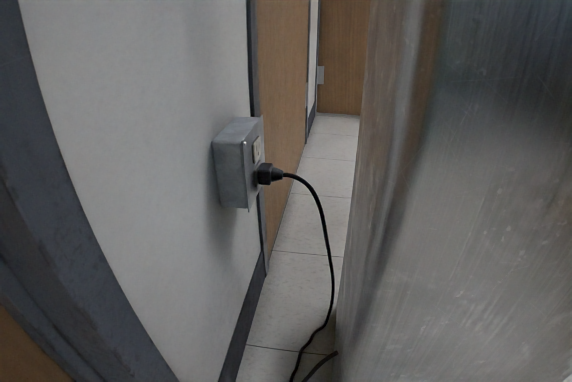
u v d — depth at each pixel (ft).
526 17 0.370
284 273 2.599
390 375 1.003
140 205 0.782
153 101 0.785
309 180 3.918
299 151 4.250
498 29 0.389
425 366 0.949
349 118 6.035
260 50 1.787
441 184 0.556
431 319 0.790
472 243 0.627
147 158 0.795
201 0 0.944
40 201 0.427
